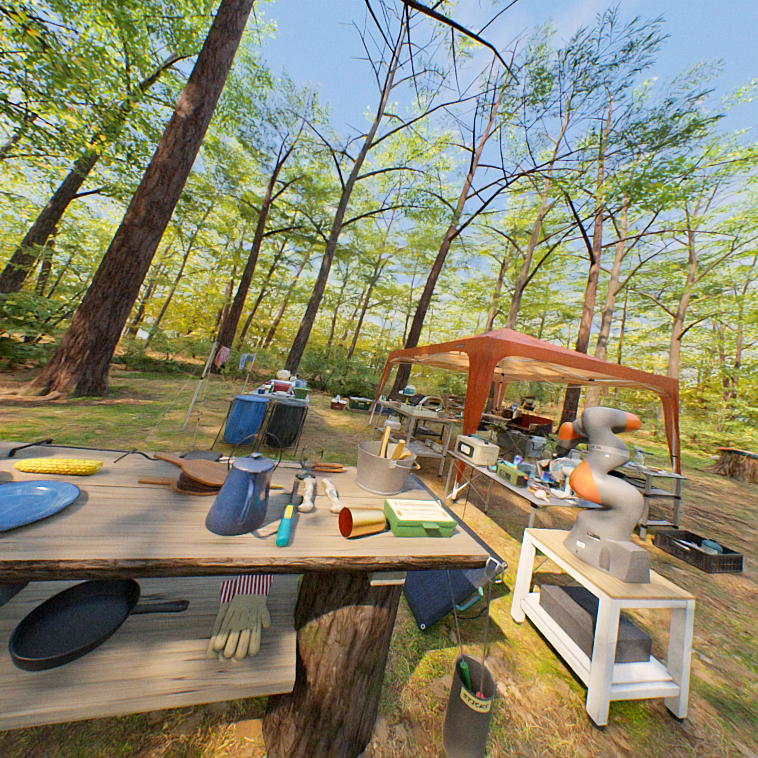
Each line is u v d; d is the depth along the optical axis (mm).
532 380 5377
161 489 709
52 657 550
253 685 589
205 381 8312
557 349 3906
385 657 729
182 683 571
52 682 539
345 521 677
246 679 597
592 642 925
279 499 756
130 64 9015
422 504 778
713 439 11733
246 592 798
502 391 6123
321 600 697
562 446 1574
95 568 455
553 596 1091
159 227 4225
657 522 2262
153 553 490
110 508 598
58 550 463
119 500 632
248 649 652
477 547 677
